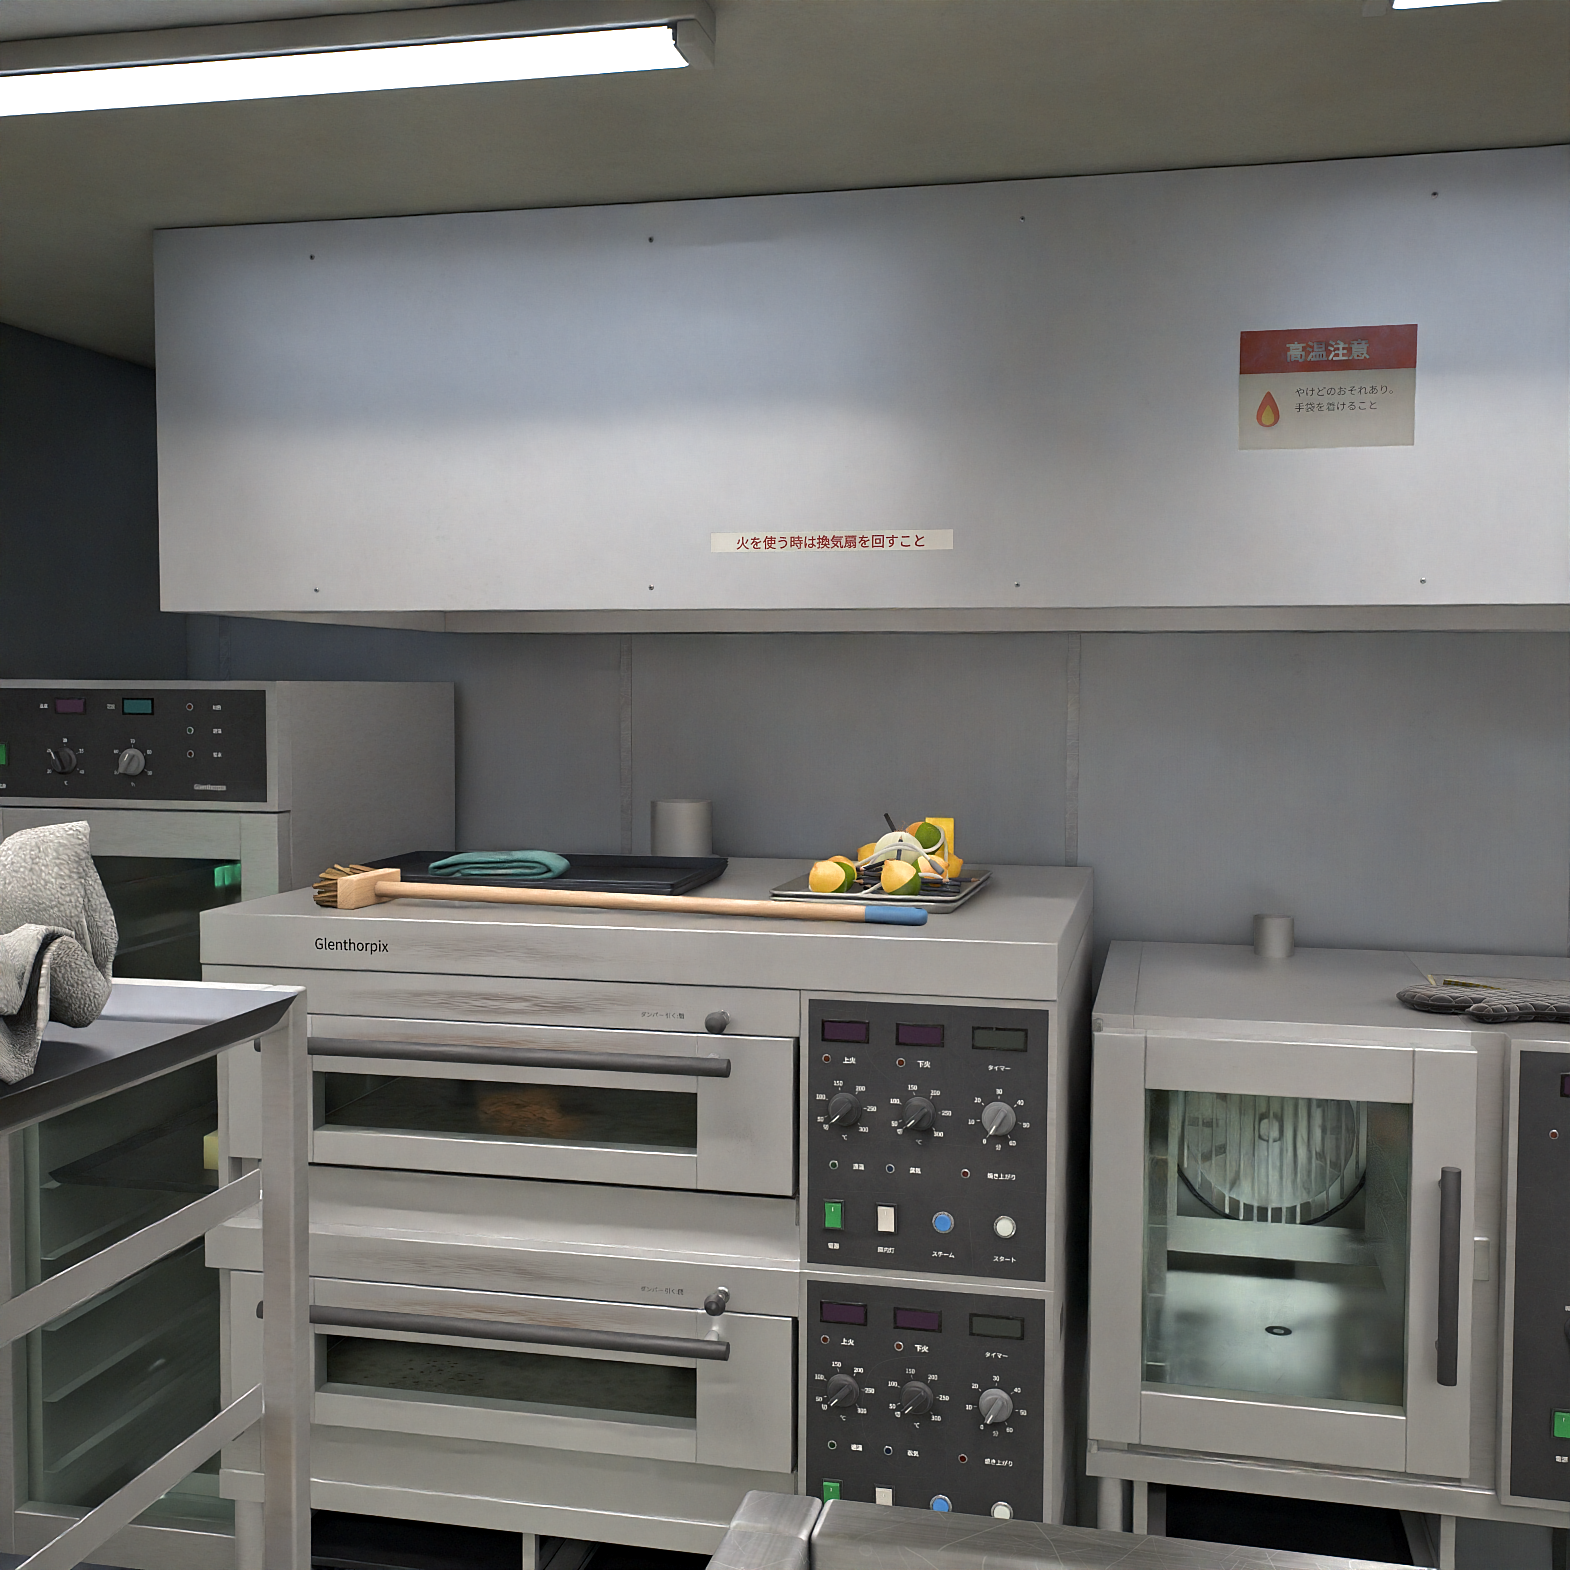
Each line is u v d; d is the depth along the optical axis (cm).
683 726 350.8
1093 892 334.4
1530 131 203.2
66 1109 97.0
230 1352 268.4
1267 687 325.1
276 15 169.4
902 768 341.3
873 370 227.0
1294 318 215.1
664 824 330.1
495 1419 254.5
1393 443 213.3
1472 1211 242.1
